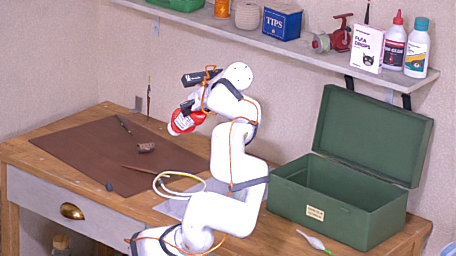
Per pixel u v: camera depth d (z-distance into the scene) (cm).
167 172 375.2
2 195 395.3
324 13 365.2
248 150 399.0
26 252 427.8
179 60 406.0
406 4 347.2
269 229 349.5
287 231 349.1
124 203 358.5
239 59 390.3
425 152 349.9
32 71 403.1
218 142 296.9
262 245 340.6
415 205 365.2
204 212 288.2
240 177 292.2
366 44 339.7
